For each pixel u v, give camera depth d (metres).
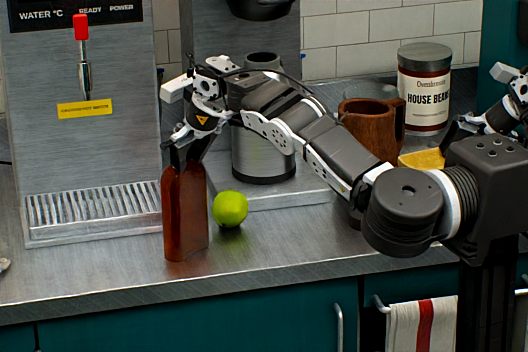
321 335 2.335
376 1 2.796
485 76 2.697
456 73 2.889
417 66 2.662
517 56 2.567
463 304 1.965
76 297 2.167
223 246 2.306
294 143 1.884
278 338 2.316
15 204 2.480
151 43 2.366
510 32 2.550
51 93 2.361
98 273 2.228
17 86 2.341
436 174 1.809
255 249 2.293
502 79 2.300
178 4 2.694
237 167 2.478
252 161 2.447
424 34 2.856
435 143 2.635
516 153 1.828
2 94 2.688
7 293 2.175
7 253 2.303
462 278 1.941
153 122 2.432
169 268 2.238
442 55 2.678
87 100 2.301
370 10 2.801
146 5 2.333
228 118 2.004
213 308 2.257
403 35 2.845
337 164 1.831
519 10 2.521
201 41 2.504
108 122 2.411
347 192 1.834
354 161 1.832
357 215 2.345
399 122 2.498
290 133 1.879
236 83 1.974
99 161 2.440
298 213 2.418
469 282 1.925
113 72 2.372
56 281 2.207
